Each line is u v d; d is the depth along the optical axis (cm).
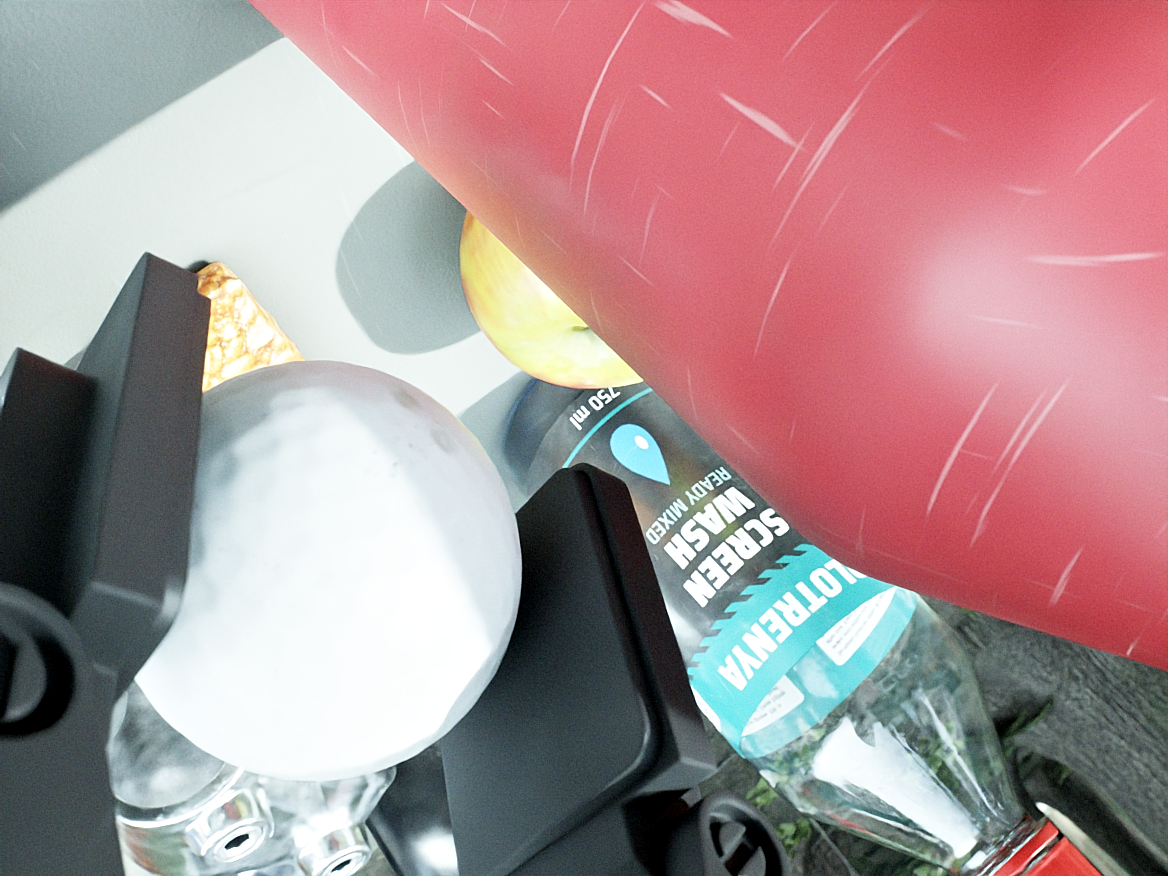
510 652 11.3
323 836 36.8
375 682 9.1
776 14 9.6
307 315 29.5
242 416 9.4
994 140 8.3
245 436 9.2
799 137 9.3
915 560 10.2
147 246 24.9
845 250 9.0
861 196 8.8
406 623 9.1
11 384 7.8
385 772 37.3
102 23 20.7
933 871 230.2
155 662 9.1
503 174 12.7
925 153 8.5
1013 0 8.7
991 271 8.3
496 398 37.1
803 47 9.4
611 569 10.8
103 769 5.7
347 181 27.4
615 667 10.0
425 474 9.5
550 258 12.8
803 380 9.6
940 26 8.8
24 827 5.1
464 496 9.8
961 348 8.6
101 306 25.1
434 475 9.6
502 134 12.3
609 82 10.8
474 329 34.1
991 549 9.4
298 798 34.6
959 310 8.5
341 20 14.9
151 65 22.0
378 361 32.4
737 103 9.7
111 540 6.5
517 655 11.2
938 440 9.0
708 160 9.9
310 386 9.7
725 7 9.9
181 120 23.3
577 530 11.2
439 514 9.4
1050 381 8.3
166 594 6.8
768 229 9.5
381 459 9.3
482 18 12.1
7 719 5.6
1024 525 9.0
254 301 26.7
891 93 8.8
